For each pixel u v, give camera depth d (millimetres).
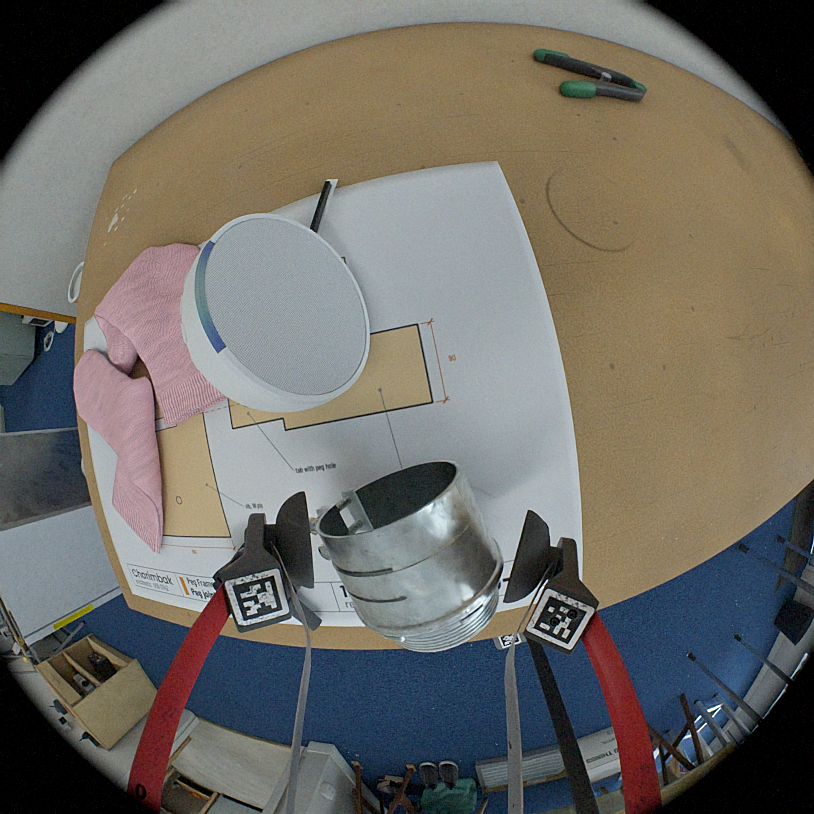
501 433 176
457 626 116
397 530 106
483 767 893
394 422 182
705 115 134
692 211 153
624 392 167
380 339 182
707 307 156
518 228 172
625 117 154
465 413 178
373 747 1002
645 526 166
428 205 177
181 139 202
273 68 190
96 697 670
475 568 115
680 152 149
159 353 185
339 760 981
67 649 926
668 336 162
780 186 119
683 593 836
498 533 177
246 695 1069
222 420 195
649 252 161
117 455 210
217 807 999
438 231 177
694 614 823
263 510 193
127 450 176
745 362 152
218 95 197
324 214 183
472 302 176
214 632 66
